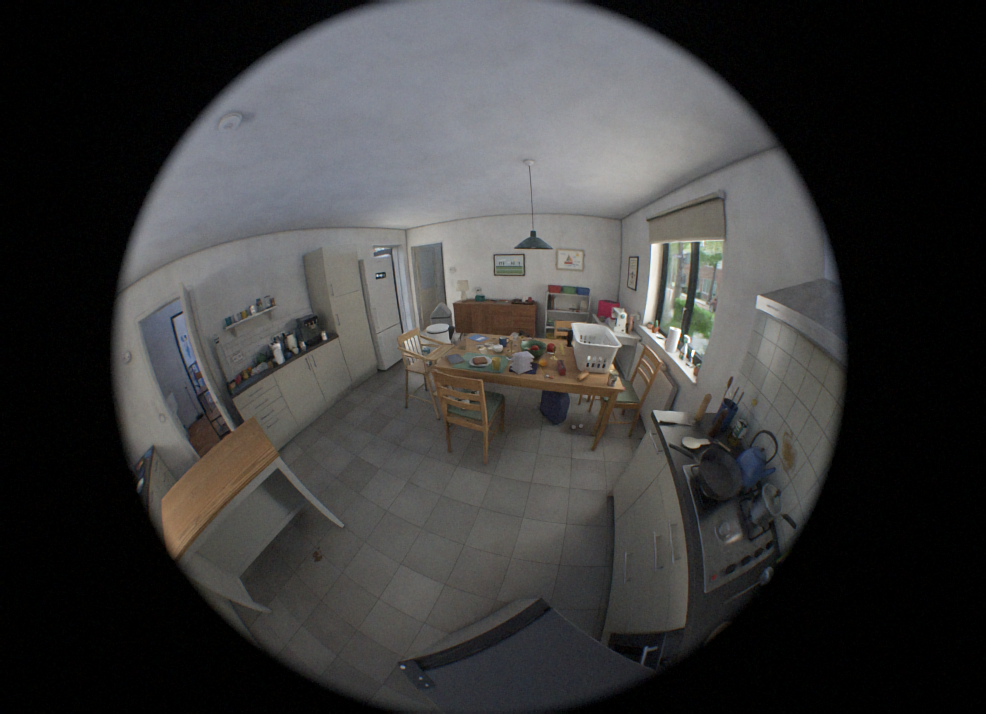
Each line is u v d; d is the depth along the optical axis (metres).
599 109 0.442
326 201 1.448
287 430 1.739
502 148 1.059
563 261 3.450
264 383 1.486
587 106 0.449
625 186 1.363
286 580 0.436
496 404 1.780
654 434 0.844
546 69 0.258
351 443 1.911
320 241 2.349
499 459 1.775
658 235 1.565
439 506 1.353
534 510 1.282
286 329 2.114
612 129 0.578
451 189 1.959
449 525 1.205
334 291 2.305
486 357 1.941
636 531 0.659
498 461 1.755
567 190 1.871
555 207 2.712
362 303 2.814
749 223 0.318
